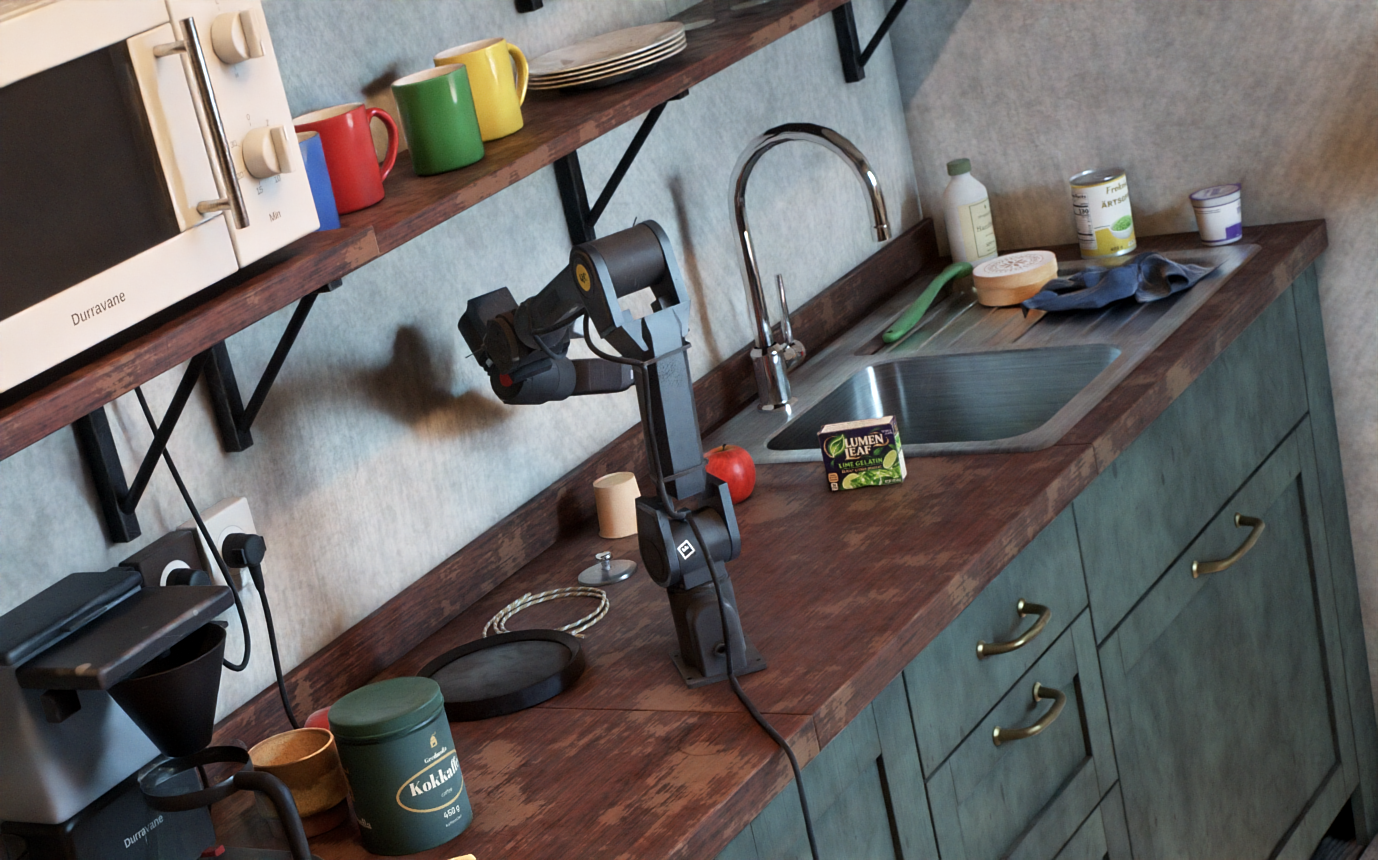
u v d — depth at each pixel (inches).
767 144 123.90
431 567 113.57
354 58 108.92
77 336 75.73
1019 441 115.29
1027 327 132.01
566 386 110.17
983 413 130.73
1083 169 143.00
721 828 88.71
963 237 144.81
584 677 103.04
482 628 111.62
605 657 104.48
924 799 102.57
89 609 87.22
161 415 99.95
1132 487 118.57
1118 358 122.69
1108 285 131.34
